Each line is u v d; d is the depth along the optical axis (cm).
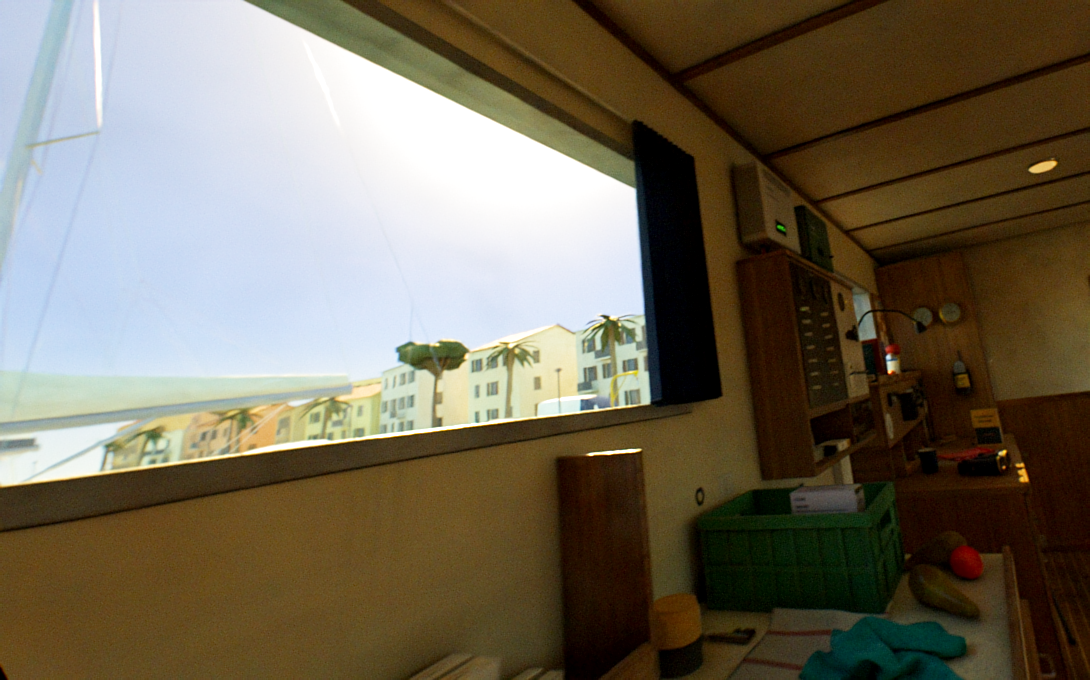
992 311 372.5
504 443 70.9
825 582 88.5
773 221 159.8
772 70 142.3
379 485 53.8
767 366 140.8
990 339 369.8
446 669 51.9
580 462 73.8
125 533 38.3
